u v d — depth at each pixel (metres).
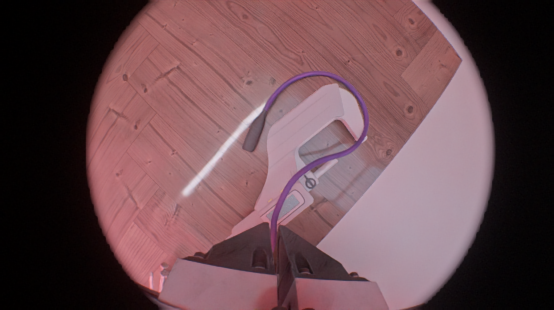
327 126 0.187
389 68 0.193
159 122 0.172
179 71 0.173
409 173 0.198
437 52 0.199
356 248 0.194
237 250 0.087
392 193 0.197
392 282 0.200
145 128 0.170
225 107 0.178
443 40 0.200
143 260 0.172
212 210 0.178
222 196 0.179
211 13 0.174
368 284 0.077
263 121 0.172
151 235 0.173
